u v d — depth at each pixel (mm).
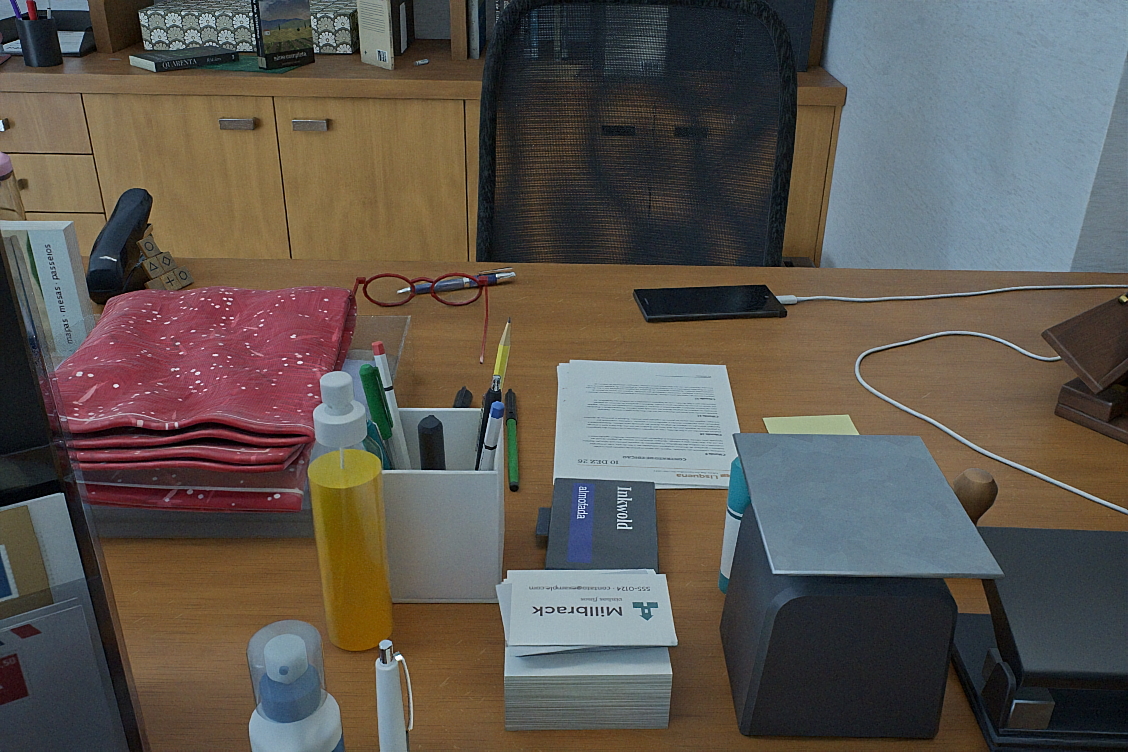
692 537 717
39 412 413
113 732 458
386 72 2284
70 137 2293
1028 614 549
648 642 542
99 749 457
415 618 636
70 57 2384
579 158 1487
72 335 945
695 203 1471
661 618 559
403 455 671
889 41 1943
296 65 2319
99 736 455
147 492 681
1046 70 1311
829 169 2325
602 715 553
